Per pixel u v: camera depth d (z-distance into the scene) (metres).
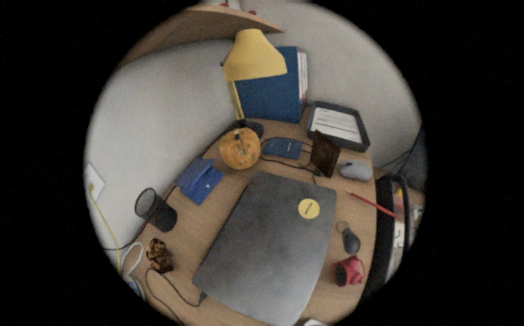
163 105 0.303
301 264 0.184
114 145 0.193
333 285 0.151
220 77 0.466
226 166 0.411
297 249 0.205
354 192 0.280
